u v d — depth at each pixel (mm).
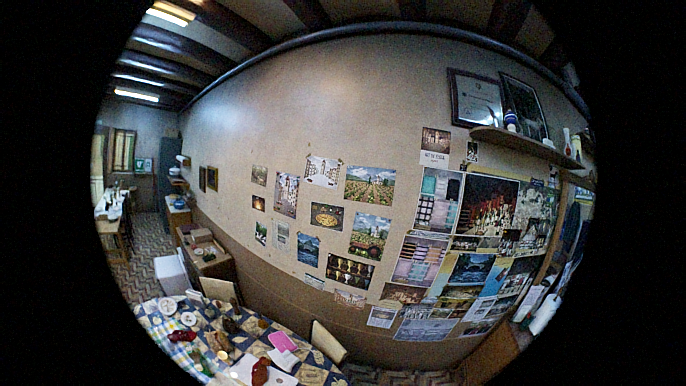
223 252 1196
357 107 794
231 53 1118
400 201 713
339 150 823
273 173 979
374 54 761
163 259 802
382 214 741
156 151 2047
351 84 807
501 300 405
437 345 521
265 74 1073
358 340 744
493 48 466
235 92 1235
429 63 652
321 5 650
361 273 765
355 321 762
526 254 388
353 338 758
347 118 812
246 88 1161
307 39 856
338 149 825
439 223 641
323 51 881
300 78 933
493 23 318
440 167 650
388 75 736
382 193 743
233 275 1165
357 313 761
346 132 812
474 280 529
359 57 793
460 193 609
